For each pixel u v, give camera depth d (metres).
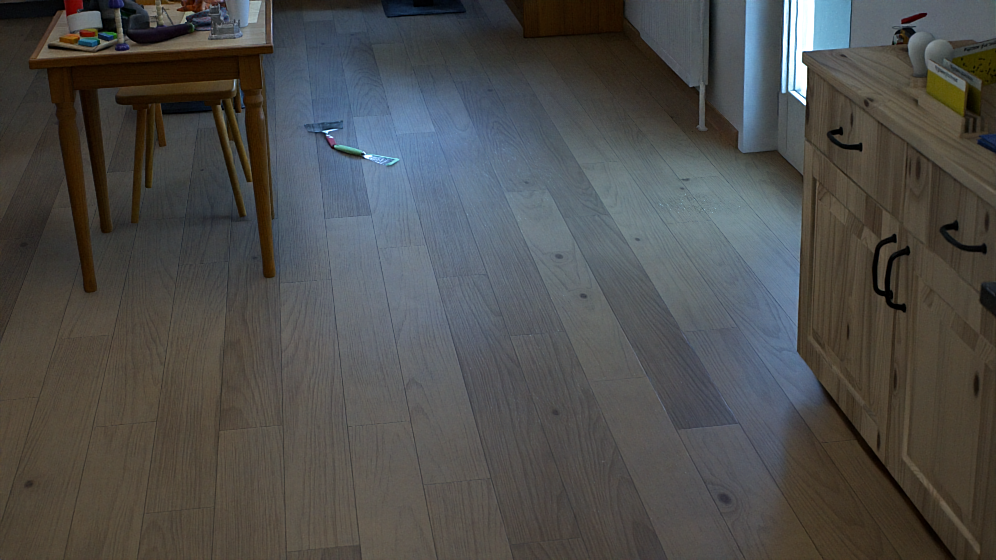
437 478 3.731
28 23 8.627
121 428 4.033
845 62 3.703
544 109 6.666
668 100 6.728
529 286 4.830
